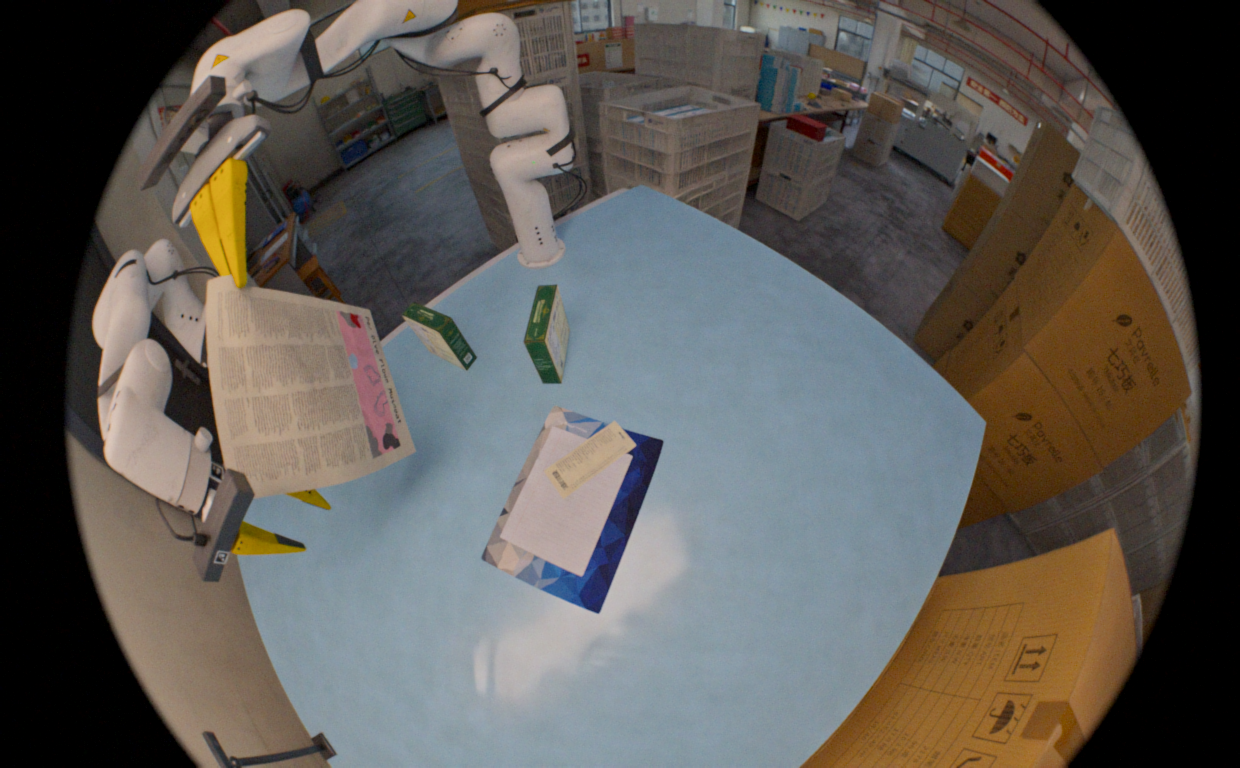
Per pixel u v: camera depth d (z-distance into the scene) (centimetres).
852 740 30.0
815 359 65.2
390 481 55.4
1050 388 47.9
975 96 369.0
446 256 226.3
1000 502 81.4
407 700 35.8
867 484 52.4
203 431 14.5
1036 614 16.6
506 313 73.4
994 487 80.5
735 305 72.3
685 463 56.2
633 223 87.9
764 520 51.1
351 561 47.5
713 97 133.3
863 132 293.4
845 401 60.4
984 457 80.4
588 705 38.1
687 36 109.8
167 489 8.9
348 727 29.7
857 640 39.8
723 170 133.0
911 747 19.1
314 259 179.5
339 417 29.0
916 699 26.9
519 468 56.6
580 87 131.9
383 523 51.4
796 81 169.4
